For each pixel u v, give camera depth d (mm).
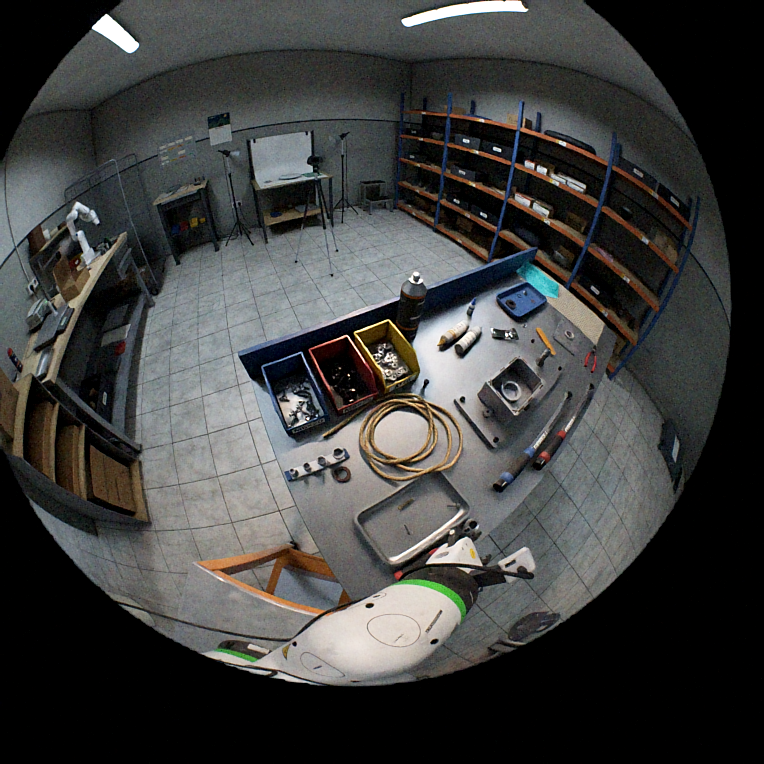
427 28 1268
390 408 554
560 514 719
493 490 380
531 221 2353
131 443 974
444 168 2750
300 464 454
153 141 1962
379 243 3057
